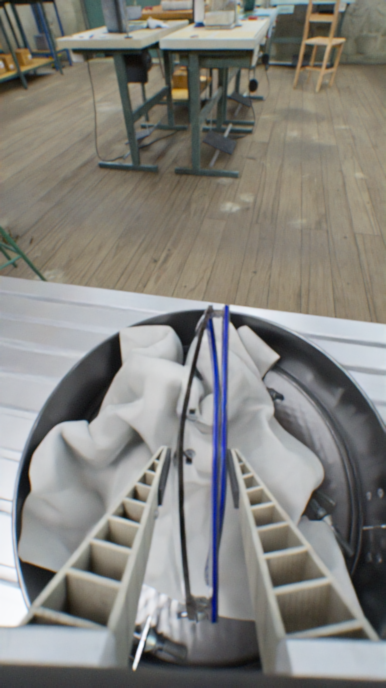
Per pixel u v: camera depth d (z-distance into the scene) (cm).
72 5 507.2
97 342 33.5
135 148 220.3
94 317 36.0
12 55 396.9
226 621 18.4
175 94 307.6
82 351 32.7
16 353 32.7
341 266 150.9
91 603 6.6
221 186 212.4
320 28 461.2
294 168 229.1
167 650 17.2
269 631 6.0
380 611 14.9
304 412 27.1
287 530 8.5
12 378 30.7
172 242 168.5
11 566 20.7
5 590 19.9
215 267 152.9
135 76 198.3
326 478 23.5
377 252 157.7
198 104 189.2
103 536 8.4
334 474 23.6
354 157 239.9
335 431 25.7
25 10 526.5
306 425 26.3
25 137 291.7
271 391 26.5
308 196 199.6
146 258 159.4
